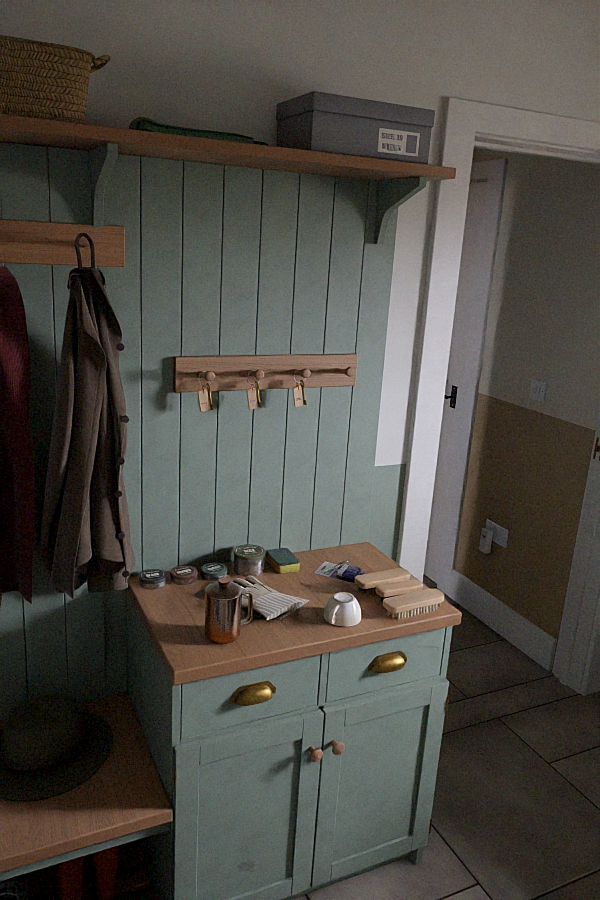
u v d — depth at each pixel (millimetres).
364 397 2042
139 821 1561
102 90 1550
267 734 1645
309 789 1751
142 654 1773
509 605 3256
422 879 1999
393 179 1813
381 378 2049
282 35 1678
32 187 1533
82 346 1517
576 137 2097
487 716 2716
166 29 1570
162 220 1668
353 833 1875
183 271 1722
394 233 1936
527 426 3073
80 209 1586
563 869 2059
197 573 1925
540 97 2028
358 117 1583
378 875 2003
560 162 2809
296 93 1730
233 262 1768
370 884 1974
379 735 1814
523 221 3011
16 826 1521
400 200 1795
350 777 1812
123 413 1581
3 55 1273
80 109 1373
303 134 1583
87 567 1763
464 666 3033
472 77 1919
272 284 1828
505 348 3163
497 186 3111
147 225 1656
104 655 1918
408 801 1932
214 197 1704
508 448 3190
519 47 1954
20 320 1485
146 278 1689
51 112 1339
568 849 2129
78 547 1598
